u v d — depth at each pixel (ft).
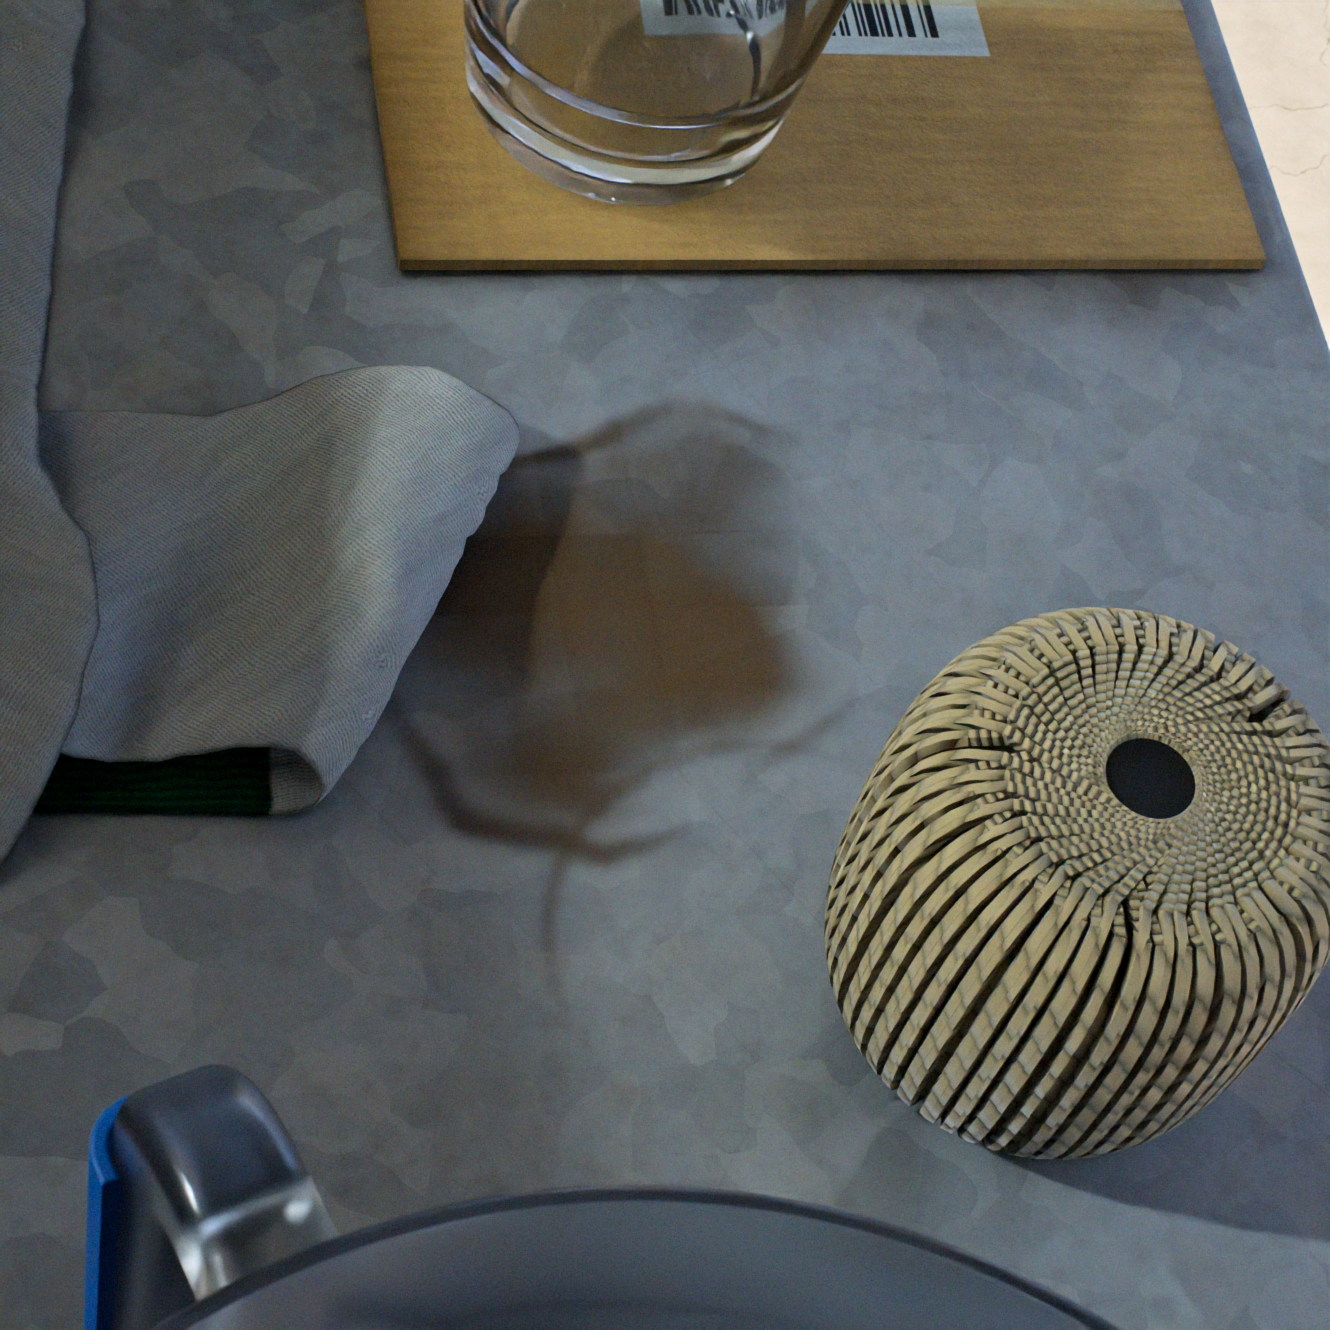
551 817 1.578
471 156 1.806
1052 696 1.389
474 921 1.535
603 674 1.630
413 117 1.814
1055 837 1.348
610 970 1.535
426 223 1.770
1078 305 1.854
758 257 1.807
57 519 1.577
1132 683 1.403
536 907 1.546
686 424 1.741
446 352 1.735
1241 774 1.385
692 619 1.662
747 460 1.735
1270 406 1.840
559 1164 1.470
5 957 1.472
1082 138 1.919
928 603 1.704
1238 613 1.745
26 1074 1.441
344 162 1.800
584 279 1.787
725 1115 1.502
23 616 1.530
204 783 1.539
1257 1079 1.575
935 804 1.362
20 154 1.740
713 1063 1.517
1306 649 1.741
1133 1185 1.526
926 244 1.841
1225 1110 1.561
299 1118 1.456
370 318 1.738
